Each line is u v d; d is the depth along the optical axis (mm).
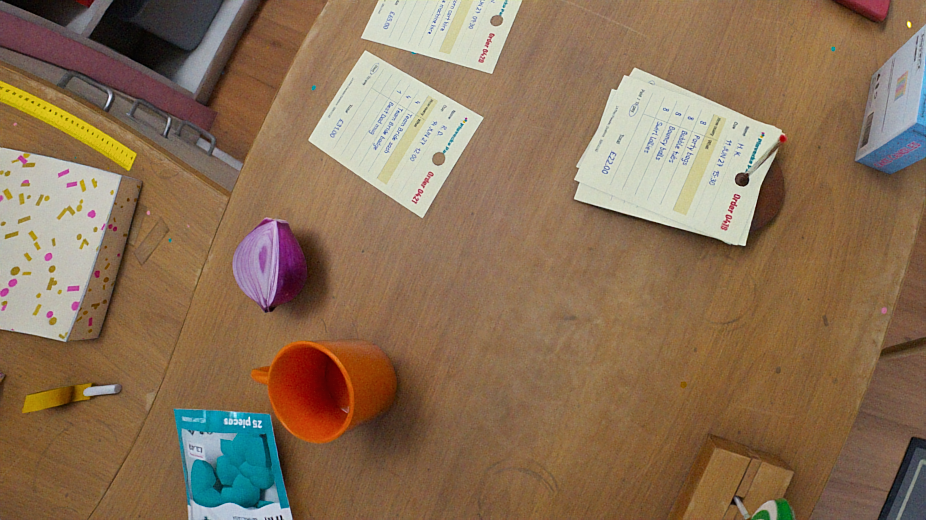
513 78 508
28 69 711
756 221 459
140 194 487
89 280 436
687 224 450
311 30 525
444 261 470
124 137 503
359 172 489
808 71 506
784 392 440
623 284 464
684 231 474
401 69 512
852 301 456
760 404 438
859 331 450
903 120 392
